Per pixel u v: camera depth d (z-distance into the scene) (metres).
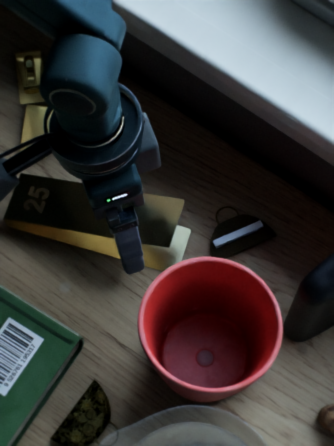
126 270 0.924
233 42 0.871
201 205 0.982
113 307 0.945
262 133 0.977
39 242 0.965
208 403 0.917
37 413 0.907
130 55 1.018
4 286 0.949
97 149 0.814
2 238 0.965
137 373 0.924
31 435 0.902
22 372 0.887
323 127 0.846
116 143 0.783
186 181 0.990
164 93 1.037
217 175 0.993
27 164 0.787
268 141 0.982
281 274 0.961
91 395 0.907
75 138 0.770
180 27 0.875
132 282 0.954
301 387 0.924
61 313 0.942
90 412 0.902
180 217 0.977
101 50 0.713
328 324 0.923
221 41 0.871
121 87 0.795
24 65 1.028
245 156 1.001
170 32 0.873
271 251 0.968
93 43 0.713
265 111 0.914
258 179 0.993
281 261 0.965
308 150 0.948
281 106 0.852
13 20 1.046
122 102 0.796
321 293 0.838
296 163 0.982
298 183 1.011
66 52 0.710
